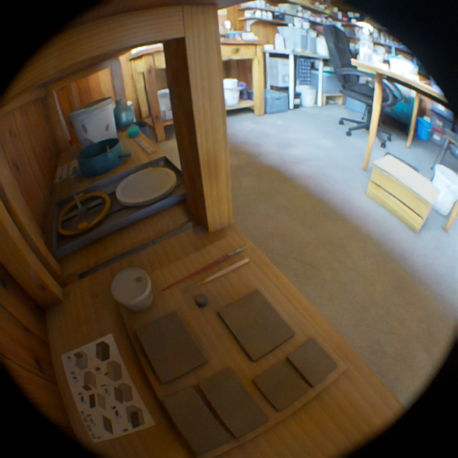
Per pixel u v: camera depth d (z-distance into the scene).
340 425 0.244
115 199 0.748
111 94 1.815
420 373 0.448
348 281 0.794
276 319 0.402
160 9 0.231
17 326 0.299
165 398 0.302
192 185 0.594
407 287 0.721
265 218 1.081
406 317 0.629
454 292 0.626
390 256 0.848
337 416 0.259
